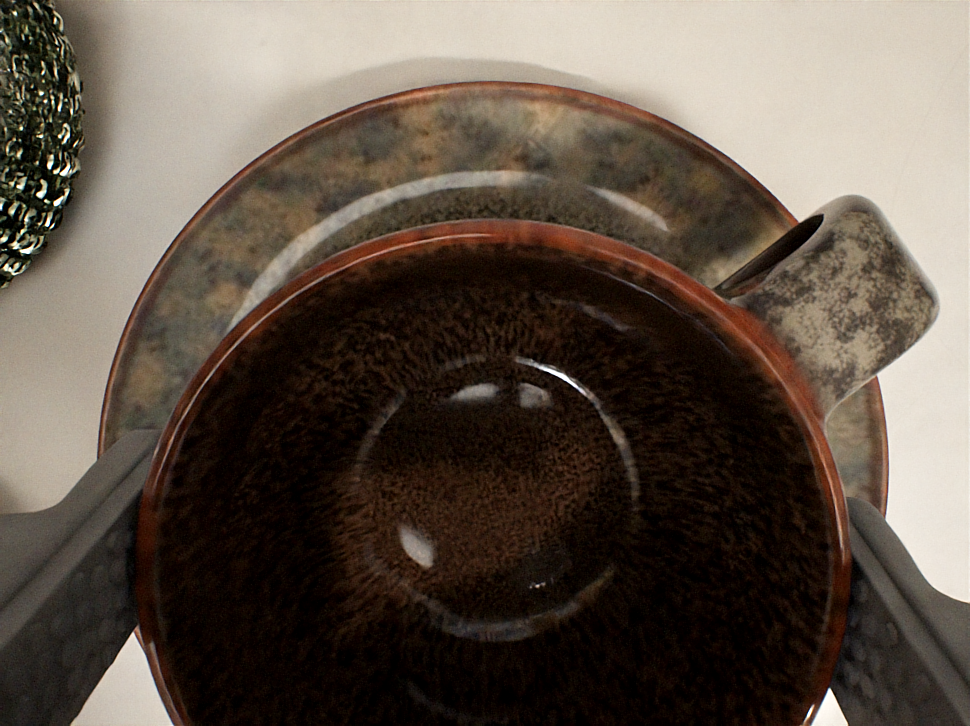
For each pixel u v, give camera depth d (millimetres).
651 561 144
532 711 138
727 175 143
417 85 157
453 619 150
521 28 156
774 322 98
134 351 146
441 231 95
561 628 148
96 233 159
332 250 152
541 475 149
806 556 105
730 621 125
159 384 151
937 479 167
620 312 123
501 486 149
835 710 172
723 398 118
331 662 134
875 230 100
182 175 158
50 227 147
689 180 147
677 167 146
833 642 101
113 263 160
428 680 141
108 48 155
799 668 104
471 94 141
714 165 143
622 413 145
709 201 148
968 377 164
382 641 143
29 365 162
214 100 157
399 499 149
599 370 142
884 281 99
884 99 158
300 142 141
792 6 156
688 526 139
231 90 156
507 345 144
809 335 99
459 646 147
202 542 110
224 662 111
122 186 158
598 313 128
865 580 100
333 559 143
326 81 156
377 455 148
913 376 164
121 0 154
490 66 156
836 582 100
